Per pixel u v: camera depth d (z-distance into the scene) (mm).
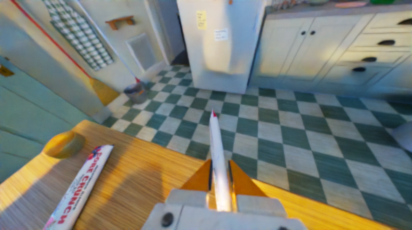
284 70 1339
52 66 1066
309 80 1334
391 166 860
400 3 771
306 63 1220
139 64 1881
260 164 970
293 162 953
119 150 241
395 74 1041
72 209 167
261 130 1193
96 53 1319
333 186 818
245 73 1324
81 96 1300
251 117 1324
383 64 1020
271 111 1352
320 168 902
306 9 981
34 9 927
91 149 251
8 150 849
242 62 1241
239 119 1323
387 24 859
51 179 214
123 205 174
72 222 160
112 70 1559
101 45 1346
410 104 1208
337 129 1108
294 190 827
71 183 205
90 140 268
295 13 947
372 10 810
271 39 1170
